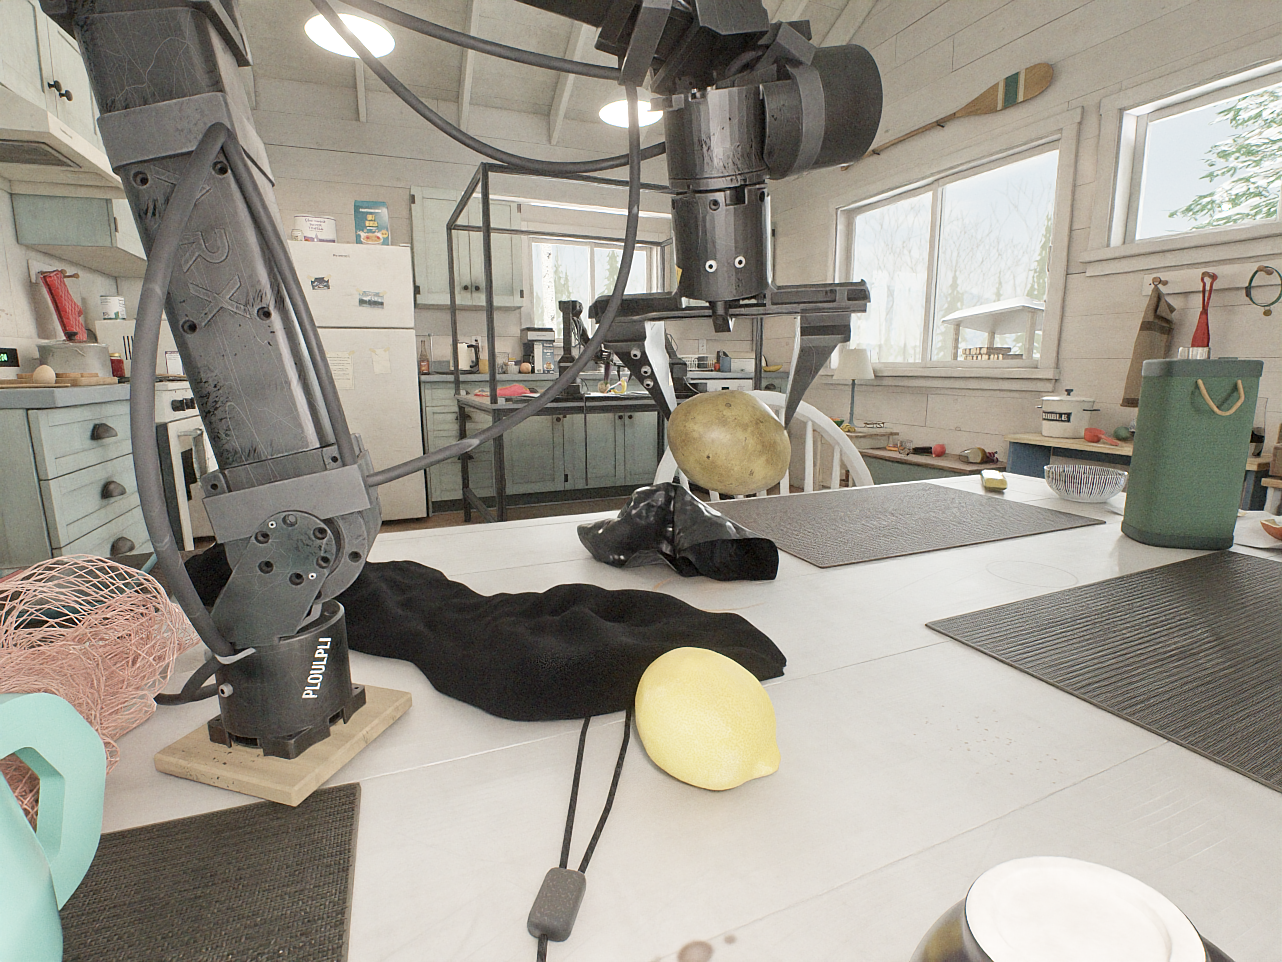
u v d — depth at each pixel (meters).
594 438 4.238
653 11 0.280
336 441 0.262
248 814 0.257
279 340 0.258
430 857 0.238
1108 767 0.287
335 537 0.270
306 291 3.280
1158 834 0.243
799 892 0.221
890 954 0.196
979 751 0.302
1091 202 2.649
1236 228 2.142
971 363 3.352
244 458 0.262
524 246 4.394
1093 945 0.101
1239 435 0.603
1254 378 0.593
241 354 0.255
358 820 0.255
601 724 0.330
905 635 0.437
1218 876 0.221
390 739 0.316
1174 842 0.239
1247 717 0.321
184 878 0.222
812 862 0.235
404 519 3.832
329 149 3.842
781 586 0.538
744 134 0.301
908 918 0.209
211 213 0.243
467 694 0.338
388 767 0.293
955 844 0.242
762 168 0.318
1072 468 0.931
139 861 0.230
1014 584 0.537
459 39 0.315
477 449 3.934
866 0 3.705
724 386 4.539
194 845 0.239
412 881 0.226
